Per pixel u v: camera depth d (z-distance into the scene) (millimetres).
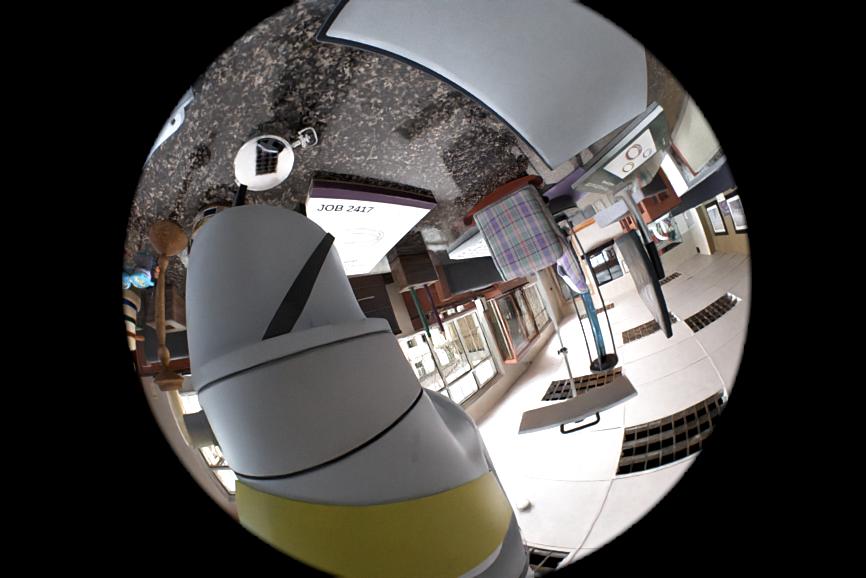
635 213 383
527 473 962
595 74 53
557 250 211
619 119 102
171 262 66
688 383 450
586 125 123
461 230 372
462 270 708
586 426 253
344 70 55
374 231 239
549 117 116
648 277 274
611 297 4479
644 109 67
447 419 71
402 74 72
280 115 61
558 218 375
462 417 80
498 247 257
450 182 214
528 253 233
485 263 820
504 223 249
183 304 109
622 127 129
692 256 2007
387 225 238
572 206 340
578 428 262
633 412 838
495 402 2613
